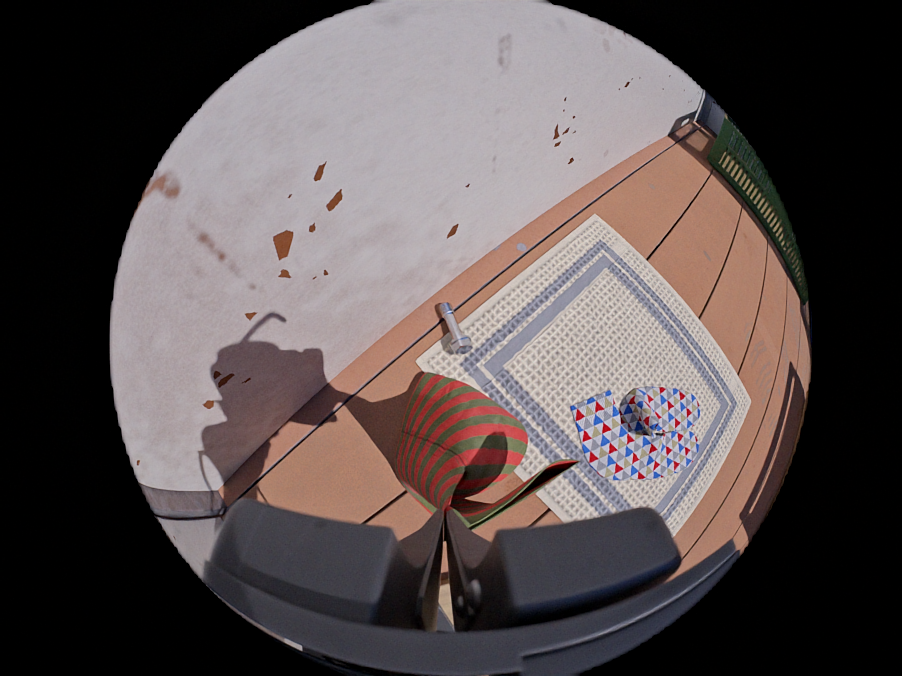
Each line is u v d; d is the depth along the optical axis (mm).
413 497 326
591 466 329
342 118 128
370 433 352
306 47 67
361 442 349
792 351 357
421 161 201
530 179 329
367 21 70
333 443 348
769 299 397
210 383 195
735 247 434
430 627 51
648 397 348
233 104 68
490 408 299
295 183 143
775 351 361
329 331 289
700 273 411
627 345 374
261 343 221
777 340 368
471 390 324
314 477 335
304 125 115
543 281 403
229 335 184
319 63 84
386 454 345
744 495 286
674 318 384
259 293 184
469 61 138
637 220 442
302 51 68
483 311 392
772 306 392
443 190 247
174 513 184
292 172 135
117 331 74
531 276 406
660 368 362
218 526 278
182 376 161
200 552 186
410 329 390
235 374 217
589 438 338
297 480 333
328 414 360
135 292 85
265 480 331
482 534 313
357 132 144
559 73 188
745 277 411
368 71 109
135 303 88
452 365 372
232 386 223
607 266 410
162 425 159
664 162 504
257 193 127
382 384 370
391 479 335
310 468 338
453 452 211
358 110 130
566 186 414
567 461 199
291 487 330
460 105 173
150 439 146
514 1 80
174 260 105
